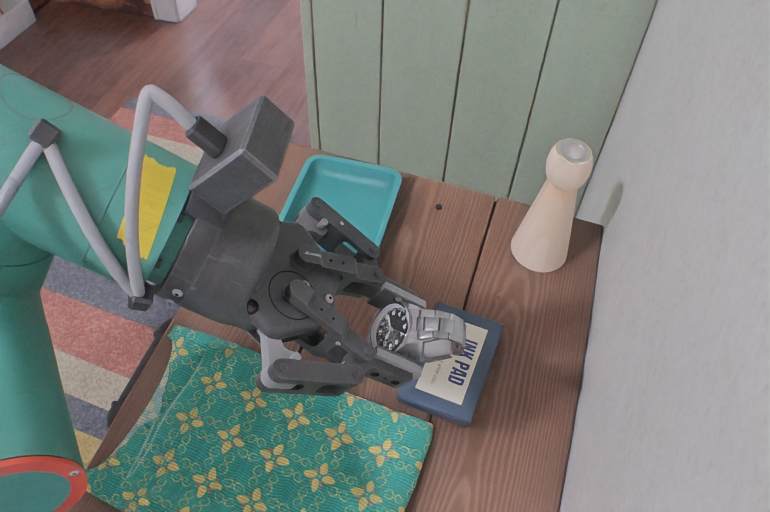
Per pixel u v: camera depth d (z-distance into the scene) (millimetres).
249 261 323
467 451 539
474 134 961
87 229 280
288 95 2113
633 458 358
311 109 1028
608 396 467
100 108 2042
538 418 560
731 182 319
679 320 348
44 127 265
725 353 269
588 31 766
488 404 567
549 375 588
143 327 1522
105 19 2394
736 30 370
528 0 760
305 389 347
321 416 538
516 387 579
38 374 292
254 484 494
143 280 312
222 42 2303
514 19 788
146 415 541
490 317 626
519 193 1027
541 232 629
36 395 281
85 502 490
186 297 324
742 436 228
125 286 302
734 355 258
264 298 343
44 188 275
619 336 488
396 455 517
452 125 964
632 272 504
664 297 392
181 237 313
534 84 855
